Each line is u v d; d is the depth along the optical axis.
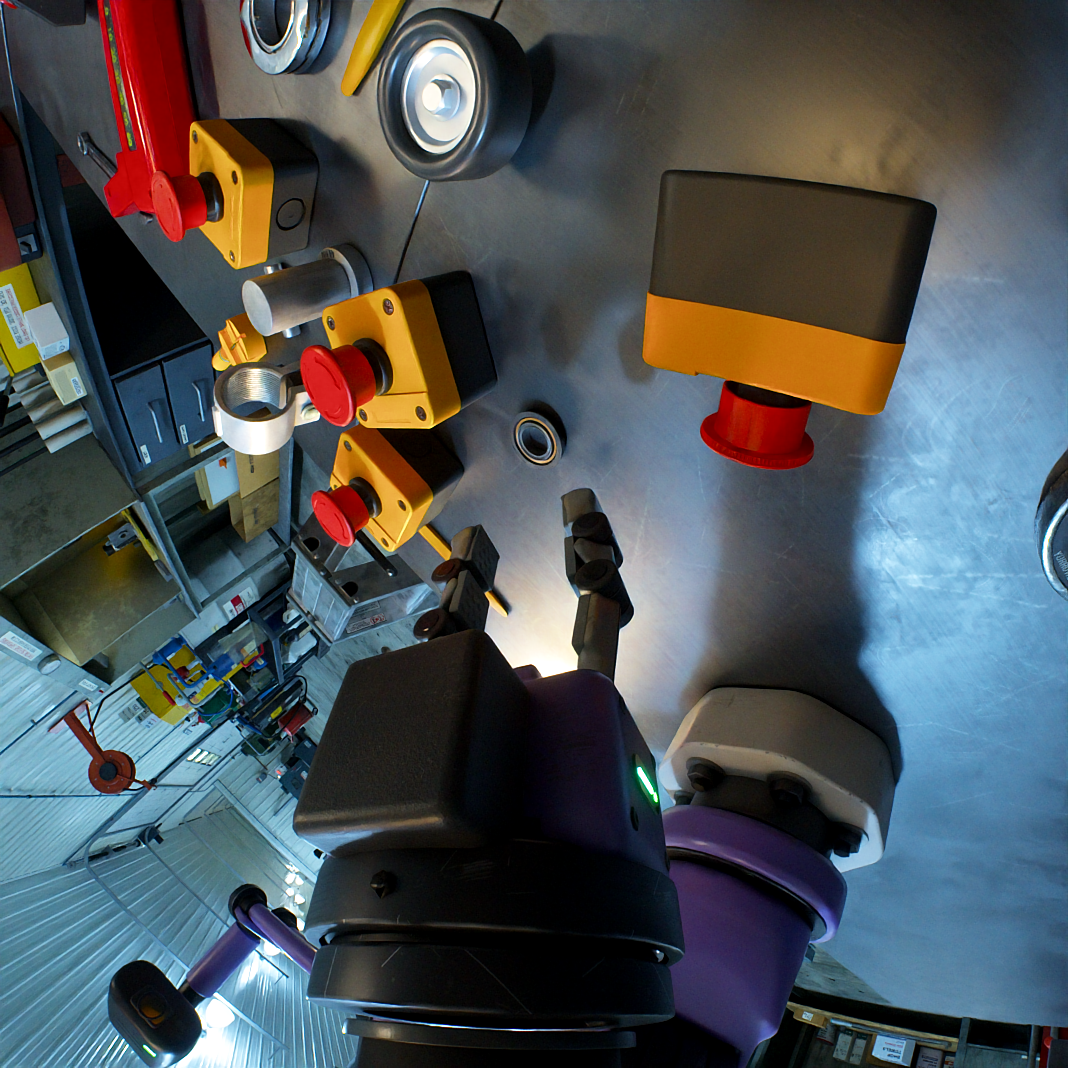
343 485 0.286
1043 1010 0.309
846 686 0.240
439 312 0.211
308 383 0.210
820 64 0.107
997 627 0.175
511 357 0.240
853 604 0.212
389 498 0.287
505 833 0.066
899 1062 2.405
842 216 0.086
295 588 1.268
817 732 0.240
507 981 0.051
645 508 0.249
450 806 0.058
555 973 0.053
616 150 0.155
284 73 0.187
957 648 0.191
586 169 0.165
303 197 0.235
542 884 0.060
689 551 0.250
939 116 0.099
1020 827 0.219
